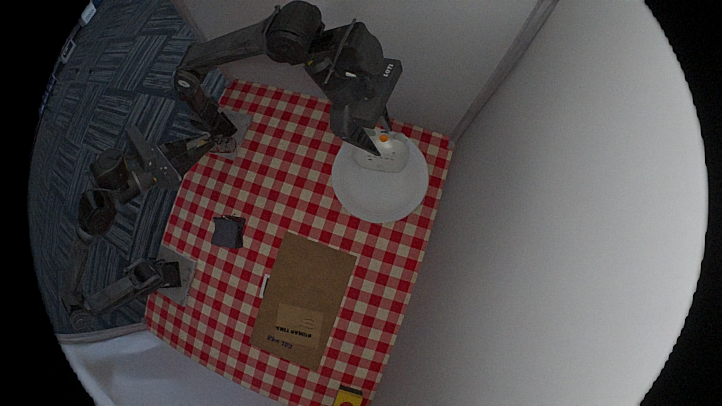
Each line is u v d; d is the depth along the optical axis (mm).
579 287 164
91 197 368
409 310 718
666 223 96
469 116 677
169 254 770
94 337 465
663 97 102
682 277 69
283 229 805
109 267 1550
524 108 366
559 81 269
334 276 778
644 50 116
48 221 1596
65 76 1969
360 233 805
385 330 754
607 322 123
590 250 165
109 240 1589
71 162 1712
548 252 222
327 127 865
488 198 425
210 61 406
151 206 1641
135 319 1487
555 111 270
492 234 366
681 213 83
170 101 1793
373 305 767
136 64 1886
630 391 72
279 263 783
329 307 761
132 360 523
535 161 297
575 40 235
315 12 333
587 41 209
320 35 367
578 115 221
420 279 725
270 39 320
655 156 113
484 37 440
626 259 125
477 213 457
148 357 590
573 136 225
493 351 249
